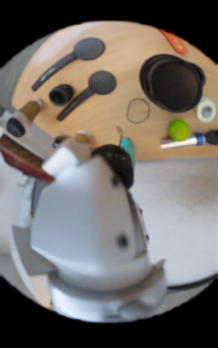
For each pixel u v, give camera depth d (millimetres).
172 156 287
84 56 62
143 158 345
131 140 268
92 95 150
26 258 236
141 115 180
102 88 129
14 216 915
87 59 69
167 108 63
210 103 64
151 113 168
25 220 784
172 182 282
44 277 177
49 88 121
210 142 133
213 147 167
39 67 58
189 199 227
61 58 55
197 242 144
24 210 901
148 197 305
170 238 206
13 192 998
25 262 192
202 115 104
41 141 290
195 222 183
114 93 142
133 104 159
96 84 121
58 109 185
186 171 267
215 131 114
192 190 232
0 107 468
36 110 145
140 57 60
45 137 304
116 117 200
